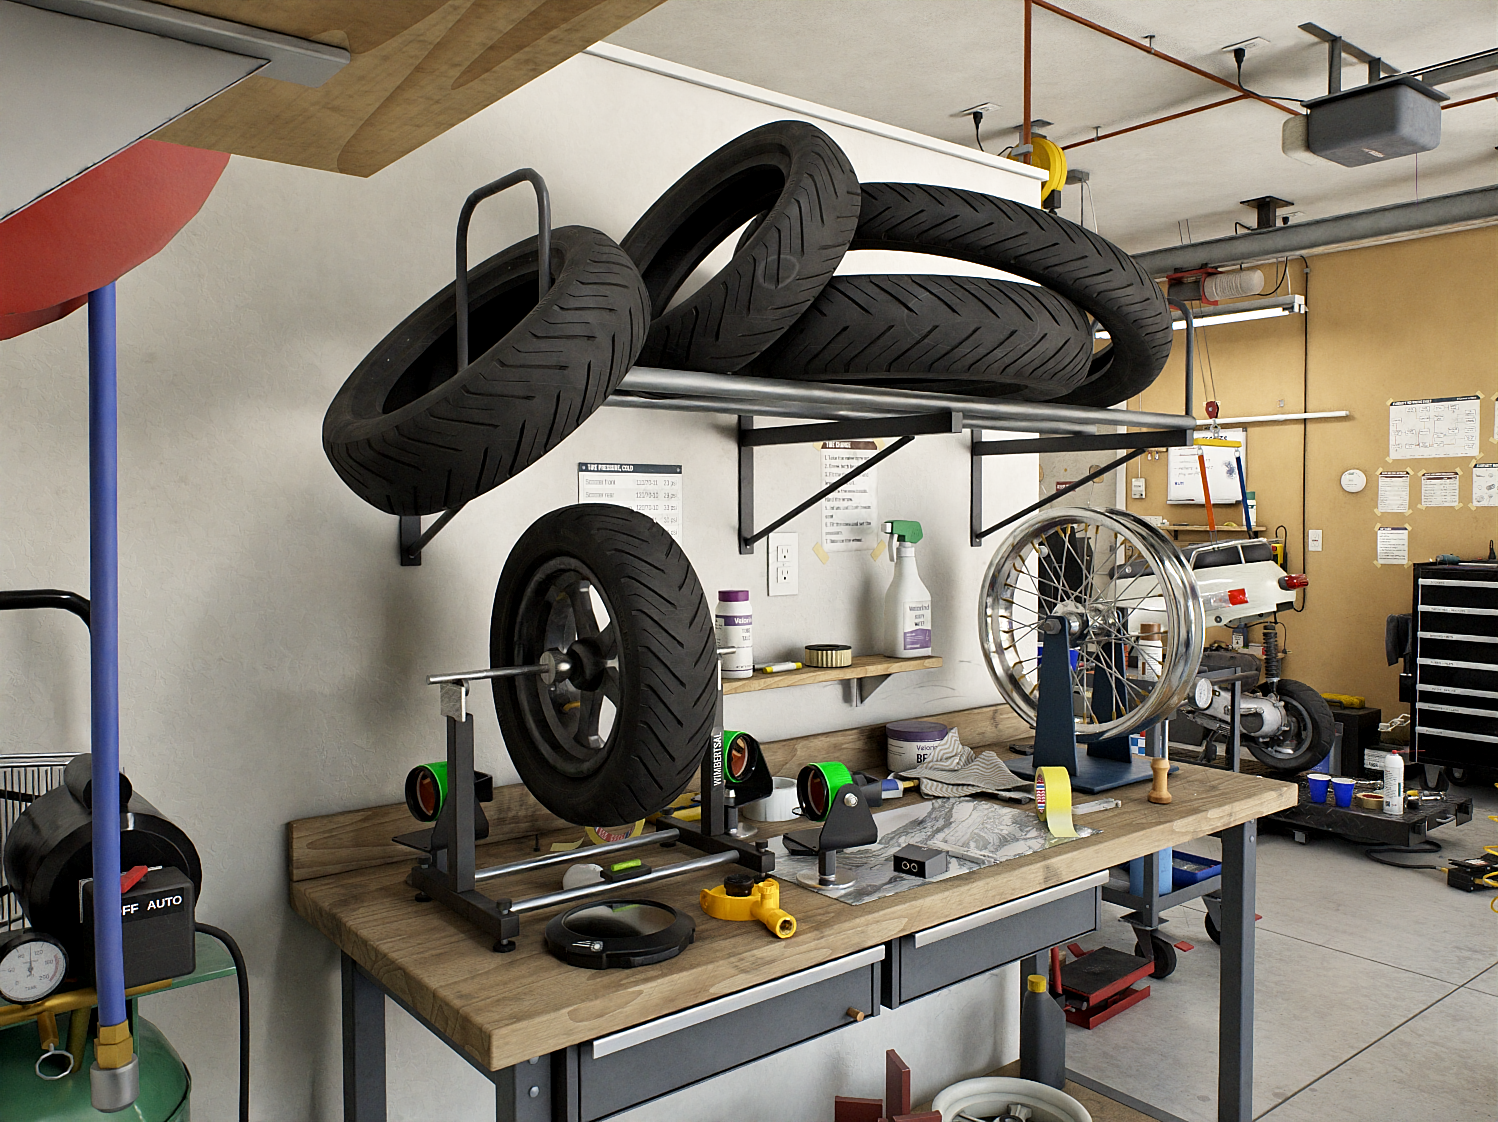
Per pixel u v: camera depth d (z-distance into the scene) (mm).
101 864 671
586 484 1867
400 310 1669
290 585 1584
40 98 269
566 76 1825
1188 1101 2724
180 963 1040
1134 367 1755
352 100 342
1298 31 3371
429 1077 1732
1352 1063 2909
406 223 1670
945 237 1522
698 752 1411
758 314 1394
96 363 662
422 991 1246
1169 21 3299
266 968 1579
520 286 1522
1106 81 3763
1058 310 1535
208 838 1528
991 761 2180
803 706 2176
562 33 294
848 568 2238
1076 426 2233
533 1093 1207
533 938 1368
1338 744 5894
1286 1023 3135
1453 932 3802
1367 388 6176
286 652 1583
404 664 1688
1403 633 5772
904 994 1529
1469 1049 2982
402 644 1685
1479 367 5762
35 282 552
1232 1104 2142
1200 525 6936
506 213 1768
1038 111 4047
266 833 1574
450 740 1405
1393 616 5803
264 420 1556
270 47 292
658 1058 1284
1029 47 2613
